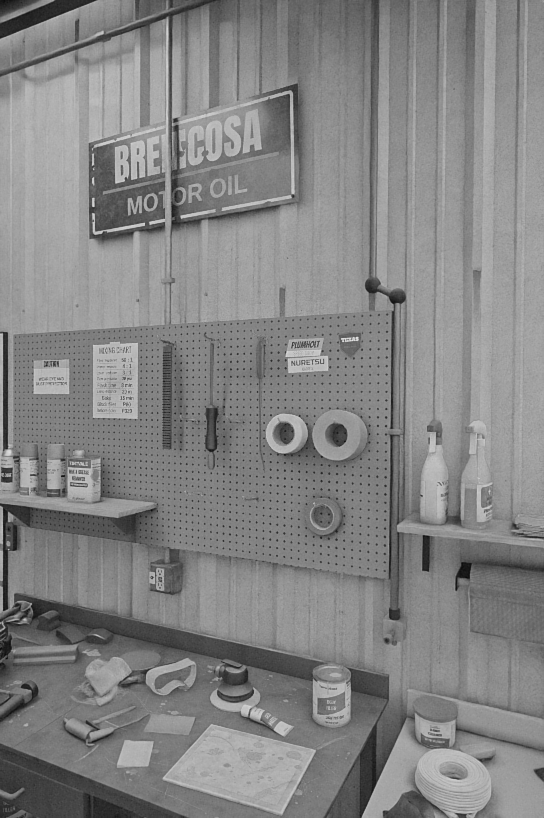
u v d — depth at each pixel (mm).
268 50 1907
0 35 2324
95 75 2241
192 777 1320
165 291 2027
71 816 1367
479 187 1596
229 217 1980
